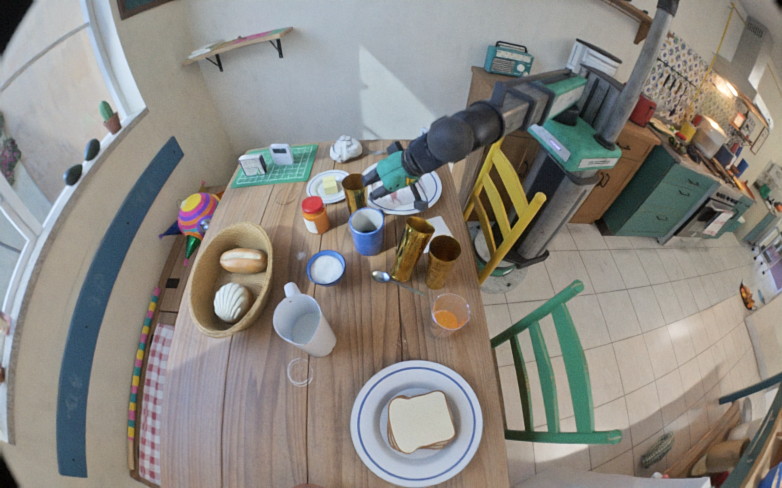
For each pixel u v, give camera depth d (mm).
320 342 432
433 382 482
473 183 1395
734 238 2055
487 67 1101
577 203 1022
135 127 636
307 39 991
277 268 620
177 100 860
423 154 400
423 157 402
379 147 911
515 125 451
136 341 683
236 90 1144
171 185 940
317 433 425
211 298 547
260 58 1022
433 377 486
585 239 1712
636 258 1648
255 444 394
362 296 593
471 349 536
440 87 1294
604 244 1700
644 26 647
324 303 578
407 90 1305
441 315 543
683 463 619
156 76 664
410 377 485
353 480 378
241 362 485
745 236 1856
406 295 600
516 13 896
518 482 884
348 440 423
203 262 544
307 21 908
